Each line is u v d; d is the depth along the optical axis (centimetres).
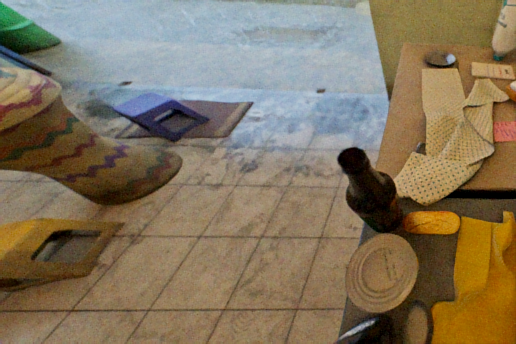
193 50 219.2
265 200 117.9
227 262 97.5
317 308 88.4
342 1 351.4
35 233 81.6
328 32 267.8
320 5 332.9
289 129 153.9
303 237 106.3
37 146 82.0
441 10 117.3
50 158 87.1
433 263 29.1
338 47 243.8
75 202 111.6
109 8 281.2
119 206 111.4
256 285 92.4
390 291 19.1
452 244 30.8
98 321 82.3
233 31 256.5
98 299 86.6
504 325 24.0
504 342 23.7
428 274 28.2
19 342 77.5
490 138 43.2
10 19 187.2
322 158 138.6
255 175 127.8
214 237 104.1
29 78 79.2
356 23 292.8
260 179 126.2
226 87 181.9
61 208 109.2
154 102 130.3
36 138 80.8
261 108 167.0
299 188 123.7
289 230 108.1
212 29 256.7
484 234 31.2
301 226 109.7
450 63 62.7
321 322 85.6
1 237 78.4
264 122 157.1
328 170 132.8
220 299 88.6
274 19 287.2
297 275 95.6
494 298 25.8
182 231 105.1
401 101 52.0
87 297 86.8
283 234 106.7
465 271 27.7
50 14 258.0
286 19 288.2
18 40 193.1
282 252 101.4
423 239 31.0
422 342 23.7
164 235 103.5
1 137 72.5
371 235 31.0
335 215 114.5
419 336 24.0
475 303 26.2
